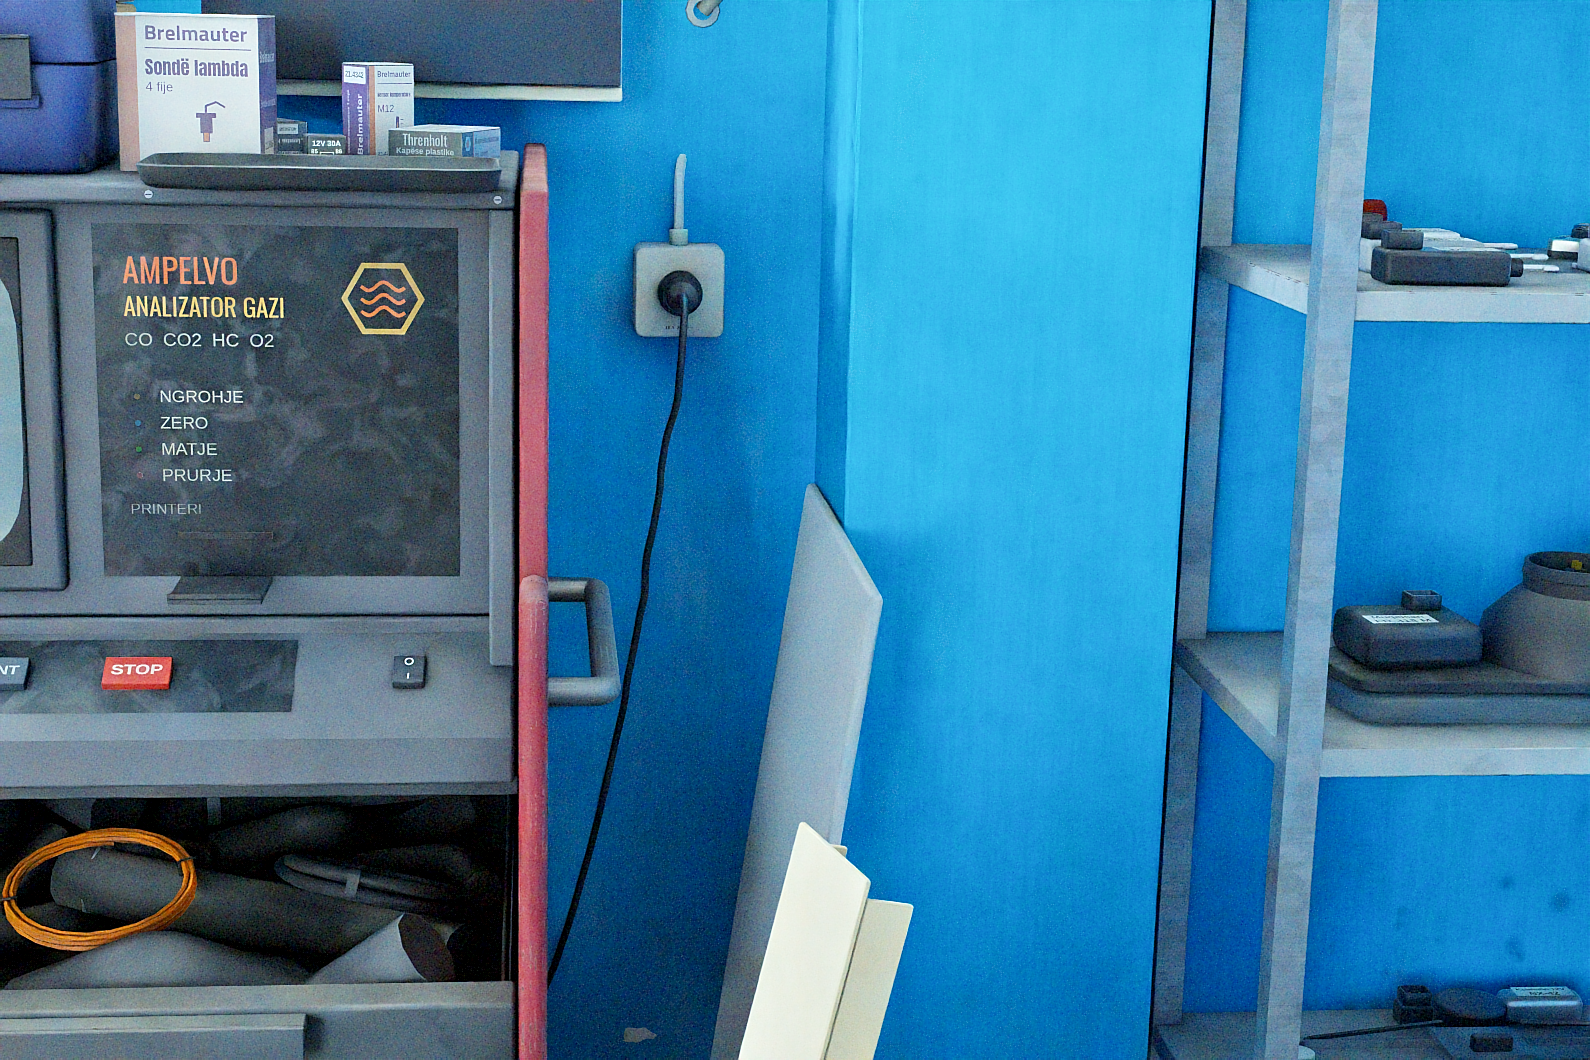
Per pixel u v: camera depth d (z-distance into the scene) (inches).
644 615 90.21
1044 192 79.52
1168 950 93.27
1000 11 78.07
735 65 86.11
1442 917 96.34
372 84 72.71
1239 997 96.19
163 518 66.24
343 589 67.21
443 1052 66.76
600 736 91.07
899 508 81.37
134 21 66.24
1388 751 77.58
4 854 76.97
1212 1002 96.11
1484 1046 89.78
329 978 69.13
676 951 93.28
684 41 85.74
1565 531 93.27
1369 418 91.45
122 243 64.51
